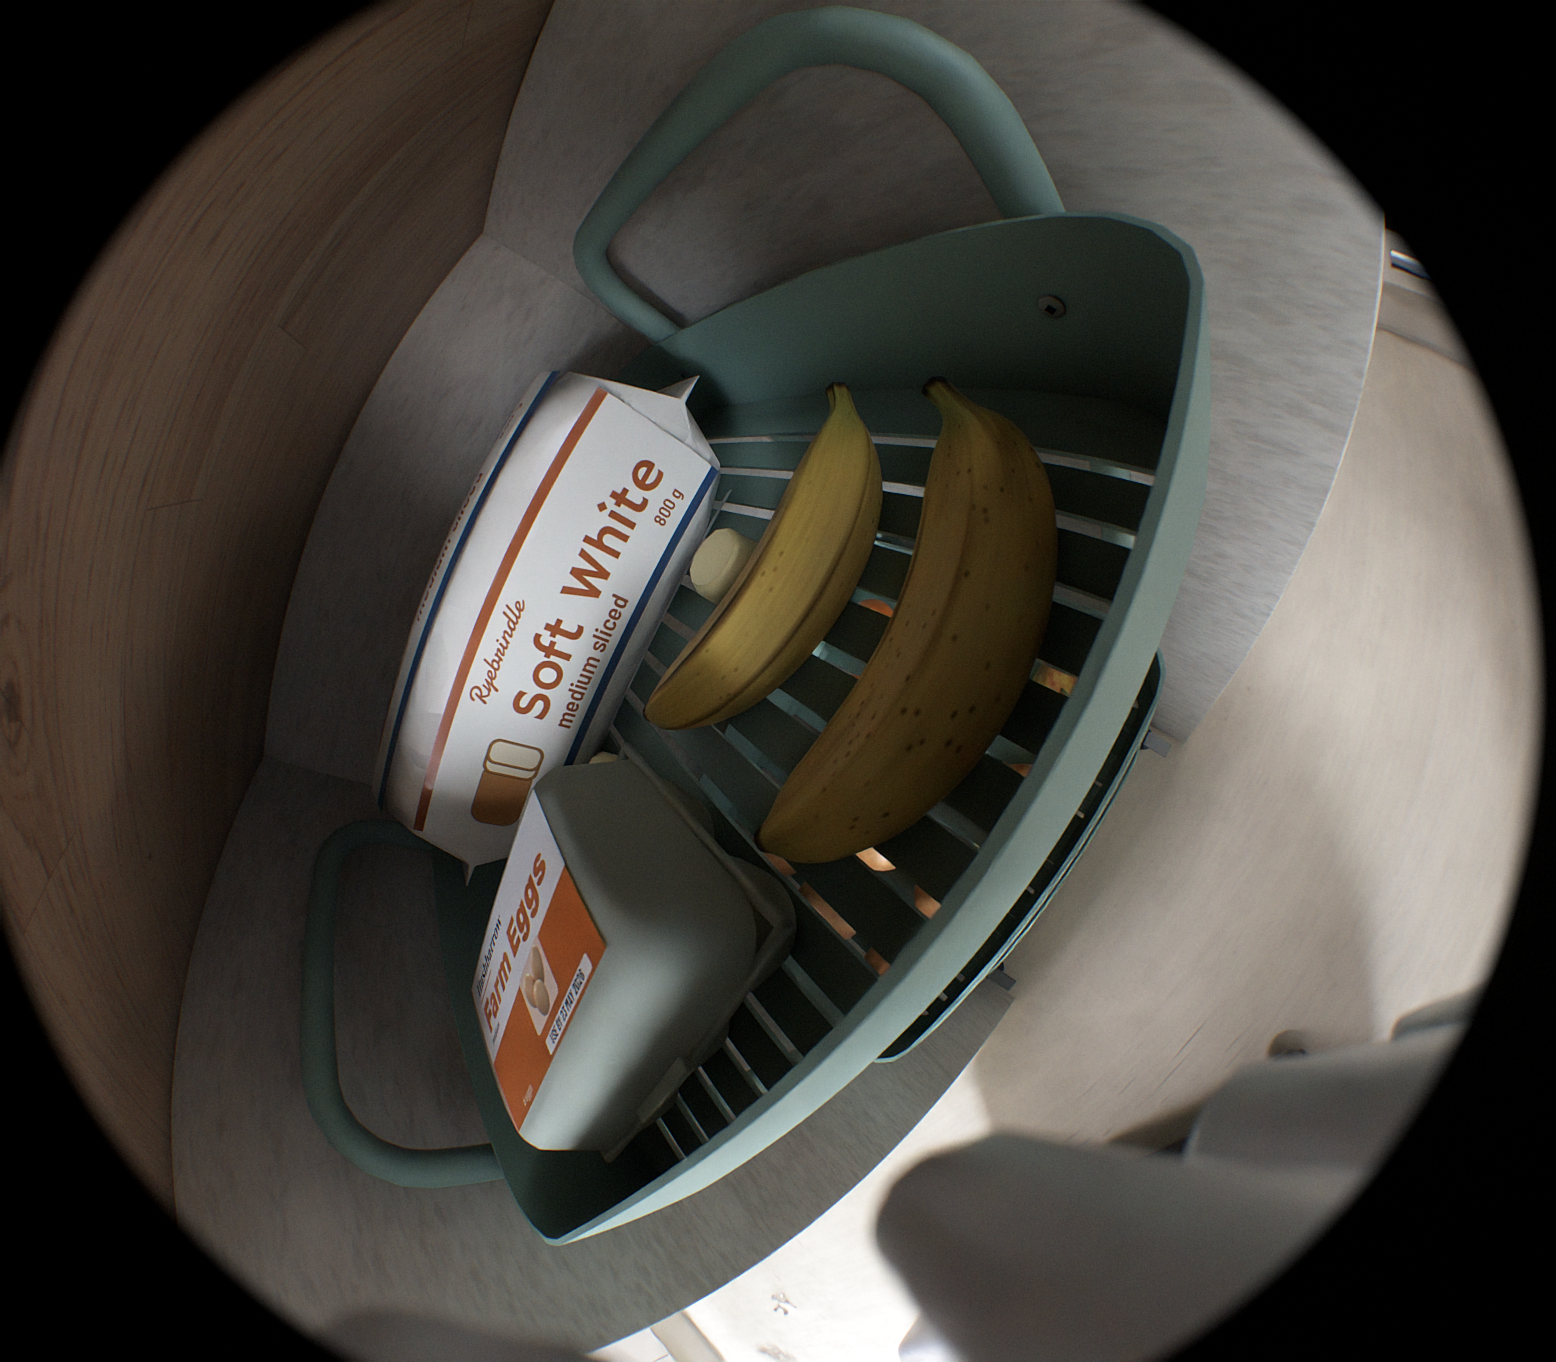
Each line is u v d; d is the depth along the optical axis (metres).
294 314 0.074
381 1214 0.065
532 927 0.122
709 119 0.067
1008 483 0.095
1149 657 0.079
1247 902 0.344
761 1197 0.166
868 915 0.124
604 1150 0.121
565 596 0.195
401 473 0.250
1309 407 0.062
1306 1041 0.190
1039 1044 0.476
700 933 0.100
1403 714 0.206
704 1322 0.487
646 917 0.096
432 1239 0.068
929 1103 0.287
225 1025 0.084
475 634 0.177
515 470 0.167
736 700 0.162
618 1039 0.094
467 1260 0.067
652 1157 0.141
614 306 0.207
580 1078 0.094
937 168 0.081
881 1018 0.058
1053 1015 0.482
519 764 0.211
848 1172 0.199
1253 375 0.074
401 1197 0.079
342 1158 0.077
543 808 0.135
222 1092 0.057
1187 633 0.261
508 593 0.179
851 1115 0.255
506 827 0.219
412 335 0.206
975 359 0.129
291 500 0.166
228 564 0.116
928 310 0.118
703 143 0.100
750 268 0.180
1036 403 0.126
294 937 0.160
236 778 0.183
